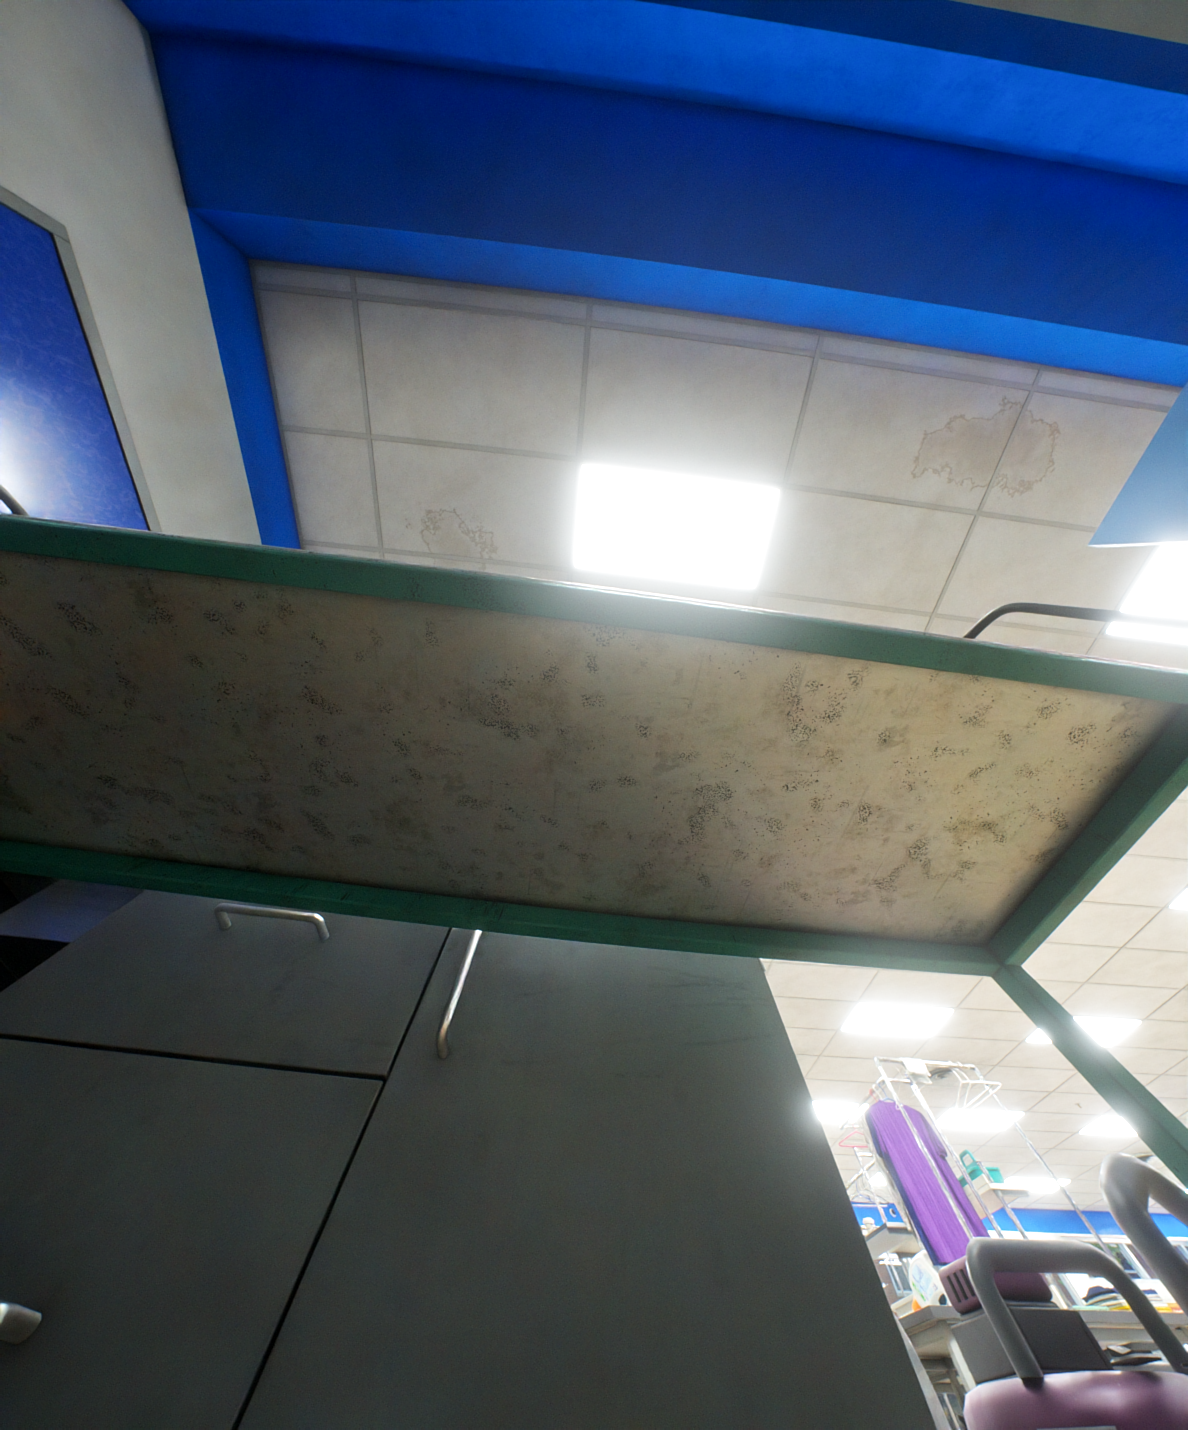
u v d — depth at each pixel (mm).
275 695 306
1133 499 987
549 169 1386
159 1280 222
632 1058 361
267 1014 359
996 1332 332
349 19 1186
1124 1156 487
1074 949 3565
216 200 1432
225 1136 281
